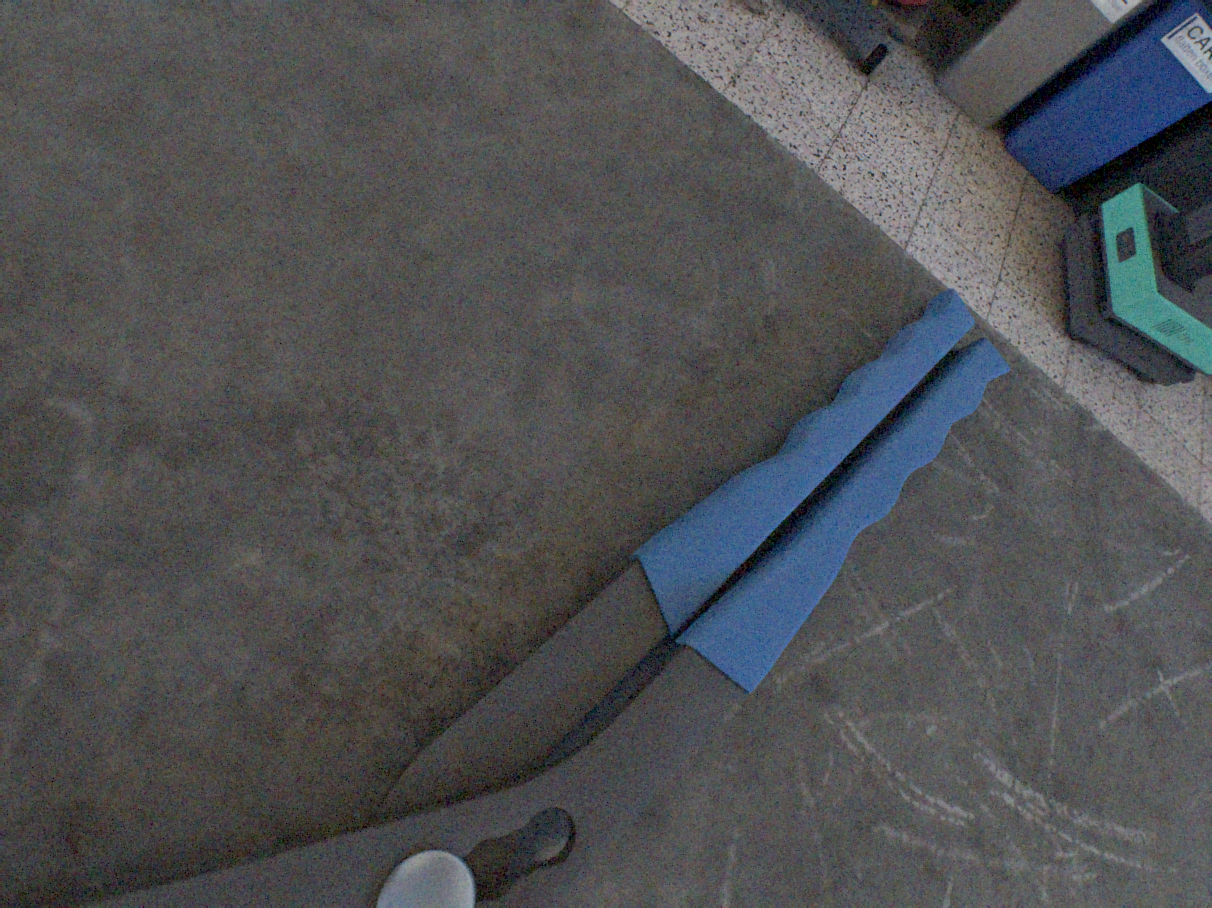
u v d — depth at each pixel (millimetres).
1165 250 1527
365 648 100
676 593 116
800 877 117
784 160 172
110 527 92
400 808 91
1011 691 149
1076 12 1503
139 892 75
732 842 114
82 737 84
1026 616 158
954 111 1805
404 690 101
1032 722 149
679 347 140
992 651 150
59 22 109
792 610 121
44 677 84
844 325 162
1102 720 158
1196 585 191
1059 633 161
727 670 112
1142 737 163
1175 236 1517
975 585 154
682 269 147
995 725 144
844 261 169
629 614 113
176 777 87
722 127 166
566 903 101
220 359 104
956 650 146
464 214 129
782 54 1566
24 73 104
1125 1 1431
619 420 129
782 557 124
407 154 128
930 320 162
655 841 109
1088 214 1723
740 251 155
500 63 144
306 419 106
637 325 137
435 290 122
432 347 118
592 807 98
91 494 92
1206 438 1840
